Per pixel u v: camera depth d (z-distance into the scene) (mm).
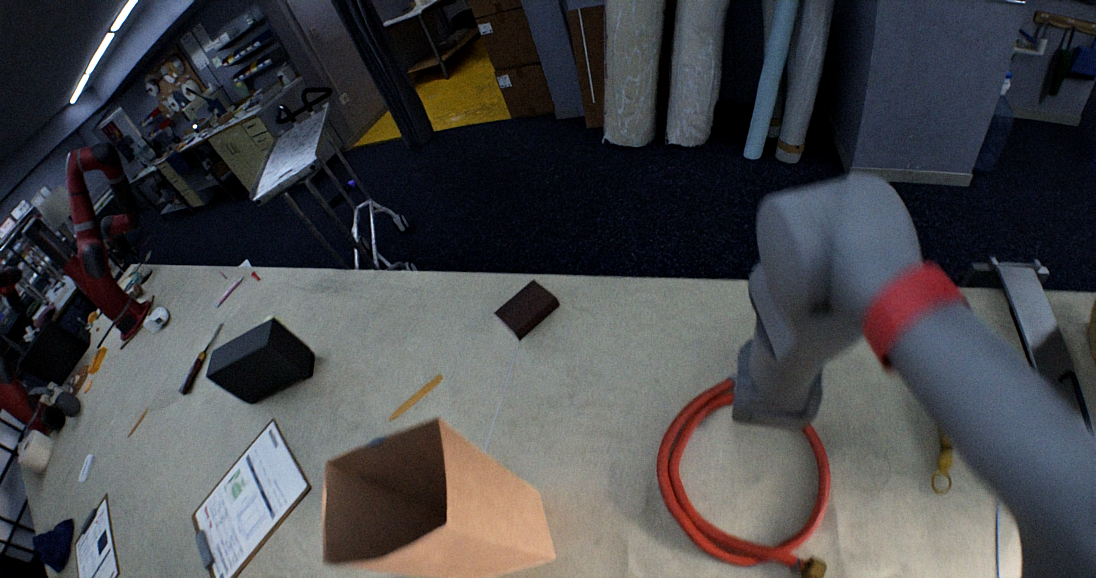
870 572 370
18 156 2355
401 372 748
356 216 2313
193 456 725
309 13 3083
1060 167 1554
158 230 4747
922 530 377
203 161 3530
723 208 1990
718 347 629
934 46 1267
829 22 1526
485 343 746
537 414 632
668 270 1825
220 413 794
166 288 1346
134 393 949
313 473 642
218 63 3142
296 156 1538
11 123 1695
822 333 225
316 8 3142
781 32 1653
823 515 434
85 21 1484
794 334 234
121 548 579
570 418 615
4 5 651
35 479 808
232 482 654
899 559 366
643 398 608
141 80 3453
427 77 4706
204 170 4142
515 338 738
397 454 373
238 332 978
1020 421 82
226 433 749
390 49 2793
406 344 791
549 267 2014
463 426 646
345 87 3661
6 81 1134
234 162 3374
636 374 637
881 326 145
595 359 672
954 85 1350
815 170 2012
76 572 537
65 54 1645
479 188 2634
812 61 1658
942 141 1568
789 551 411
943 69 1321
